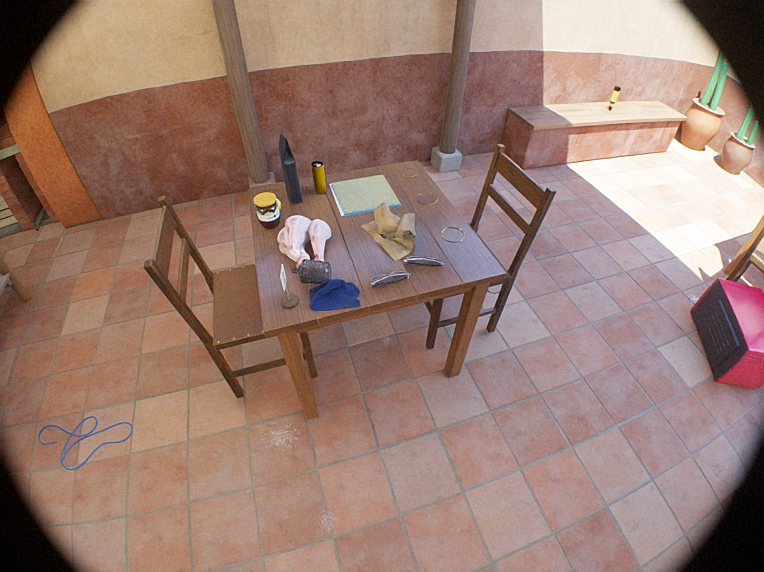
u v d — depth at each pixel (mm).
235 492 1441
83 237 2598
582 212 2810
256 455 1549
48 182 2382
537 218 1458
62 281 2272
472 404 1719
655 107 3436
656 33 2993
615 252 2483
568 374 1824
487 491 1450
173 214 1378
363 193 1601
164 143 2515
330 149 2970
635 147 3460
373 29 2418
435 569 1258
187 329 2014
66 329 1996
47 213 2756
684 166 3459
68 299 2160
